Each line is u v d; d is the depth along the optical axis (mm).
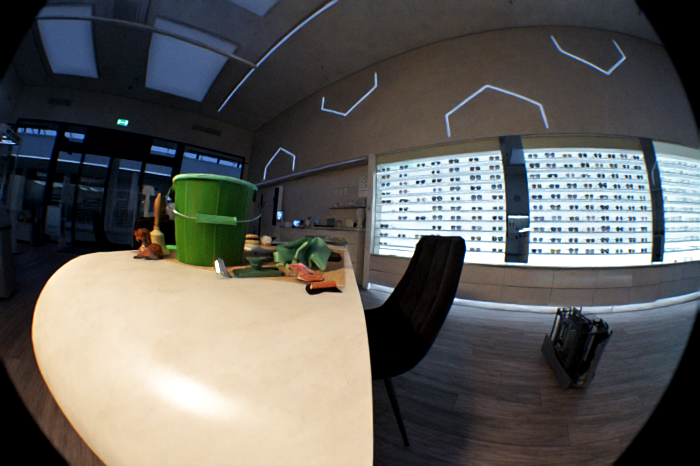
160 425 65
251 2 1627
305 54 2948
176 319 163
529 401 459
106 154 2705
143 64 2133
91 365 69
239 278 325
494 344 1120
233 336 163
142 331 132
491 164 2086
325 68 3353
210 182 361
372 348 603
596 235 1138
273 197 5540
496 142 1938
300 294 279
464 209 2335
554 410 310
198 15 1603
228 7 1641
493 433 375
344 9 1944
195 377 113
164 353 122
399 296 838
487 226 2126
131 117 3118
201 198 356
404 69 2751
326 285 303
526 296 1550
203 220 343
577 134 1188
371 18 2086
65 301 102
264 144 5518
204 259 364
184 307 185
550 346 710
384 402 732
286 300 248
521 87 1607
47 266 757
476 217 2227
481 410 541
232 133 5561
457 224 2384
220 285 269
